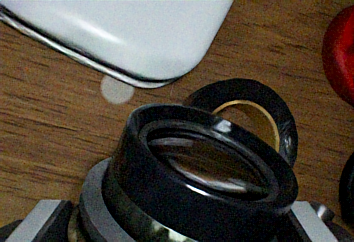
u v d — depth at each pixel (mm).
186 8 200
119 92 226
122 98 226
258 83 224
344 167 249
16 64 214
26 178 214
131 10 194
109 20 191
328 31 253
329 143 255
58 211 109
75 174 220
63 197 218
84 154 221
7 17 205
